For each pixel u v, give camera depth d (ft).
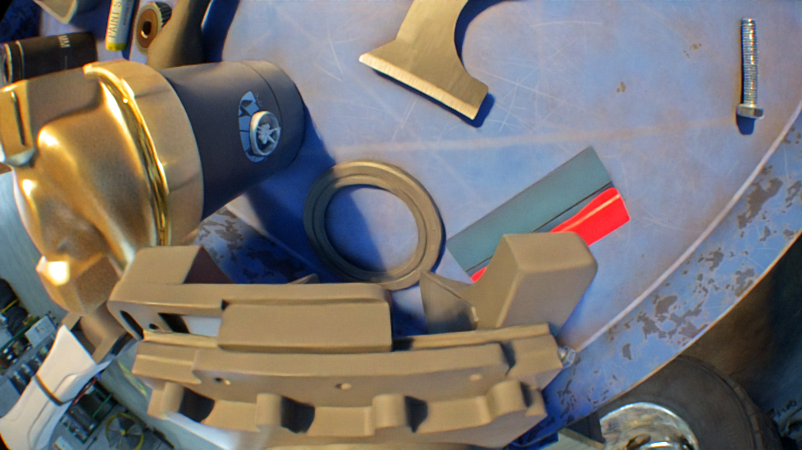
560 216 0.555
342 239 0.690
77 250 0.234
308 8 0.482
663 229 0.529
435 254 0.634
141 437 14.982
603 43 0.416
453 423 0.165
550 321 0.244
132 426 15.361
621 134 0.476
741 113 0.365
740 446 1.479
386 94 0.535
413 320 0.755
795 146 0.328
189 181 0.304
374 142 0.579
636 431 3.172
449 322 0.374
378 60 0.481
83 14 0.530
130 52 0.573
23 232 8.346
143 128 0.245
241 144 0.414
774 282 2.904
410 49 0.464
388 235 0.662
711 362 3.770
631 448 3.463
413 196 0.588
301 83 0.551
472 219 0.609
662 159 0.474
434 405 0.174
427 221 0.605
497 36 0.454
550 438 0.603
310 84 0.549
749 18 0.286
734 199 0.456
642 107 0.445
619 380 0.531
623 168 0.501
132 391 11.929
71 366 0.673
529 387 0.180
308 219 0.657
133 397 12.667
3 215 9.112
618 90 0.445
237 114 0.400
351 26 0.488
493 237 0.603
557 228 0.567
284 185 0.659
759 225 0.377
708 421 1.958
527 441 0.643
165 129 0.269
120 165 0.228
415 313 0.743
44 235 0.190
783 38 0.283
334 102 0.558
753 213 0.400
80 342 0.730
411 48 0.463
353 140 0.585
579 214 0.545
